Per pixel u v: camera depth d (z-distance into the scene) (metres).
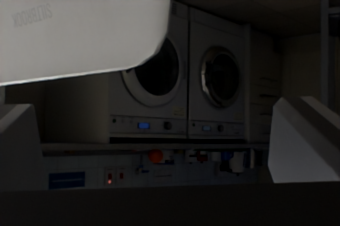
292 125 0.085
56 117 2.385
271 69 3.258
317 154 0.071
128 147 2.128
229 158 3.150
